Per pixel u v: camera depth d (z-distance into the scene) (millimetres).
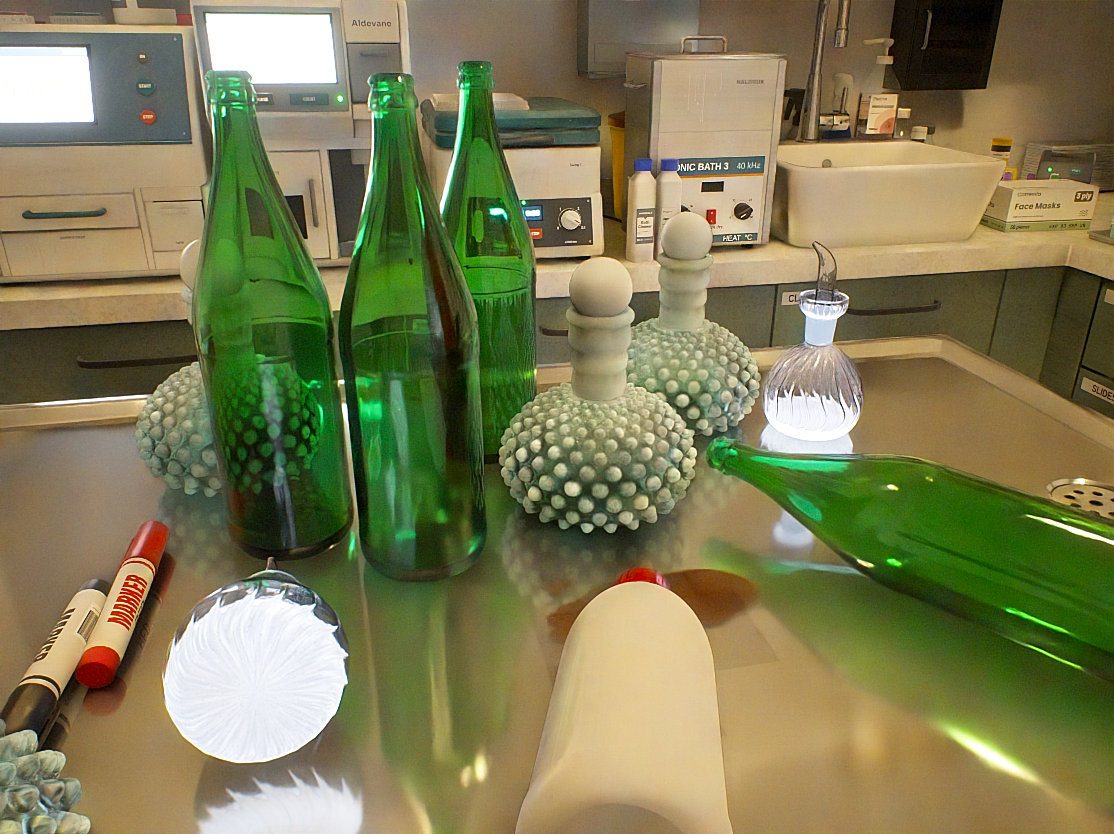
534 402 579
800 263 1572
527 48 1899
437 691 431
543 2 1870
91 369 1392
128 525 572
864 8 2026
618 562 535
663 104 1478
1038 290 1733
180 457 568
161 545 526
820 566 533
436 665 448
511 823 359
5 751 309
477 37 1868
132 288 1370
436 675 441
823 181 1548
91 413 727
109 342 1382
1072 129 2269
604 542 556
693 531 569
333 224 1424
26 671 420
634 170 1607
